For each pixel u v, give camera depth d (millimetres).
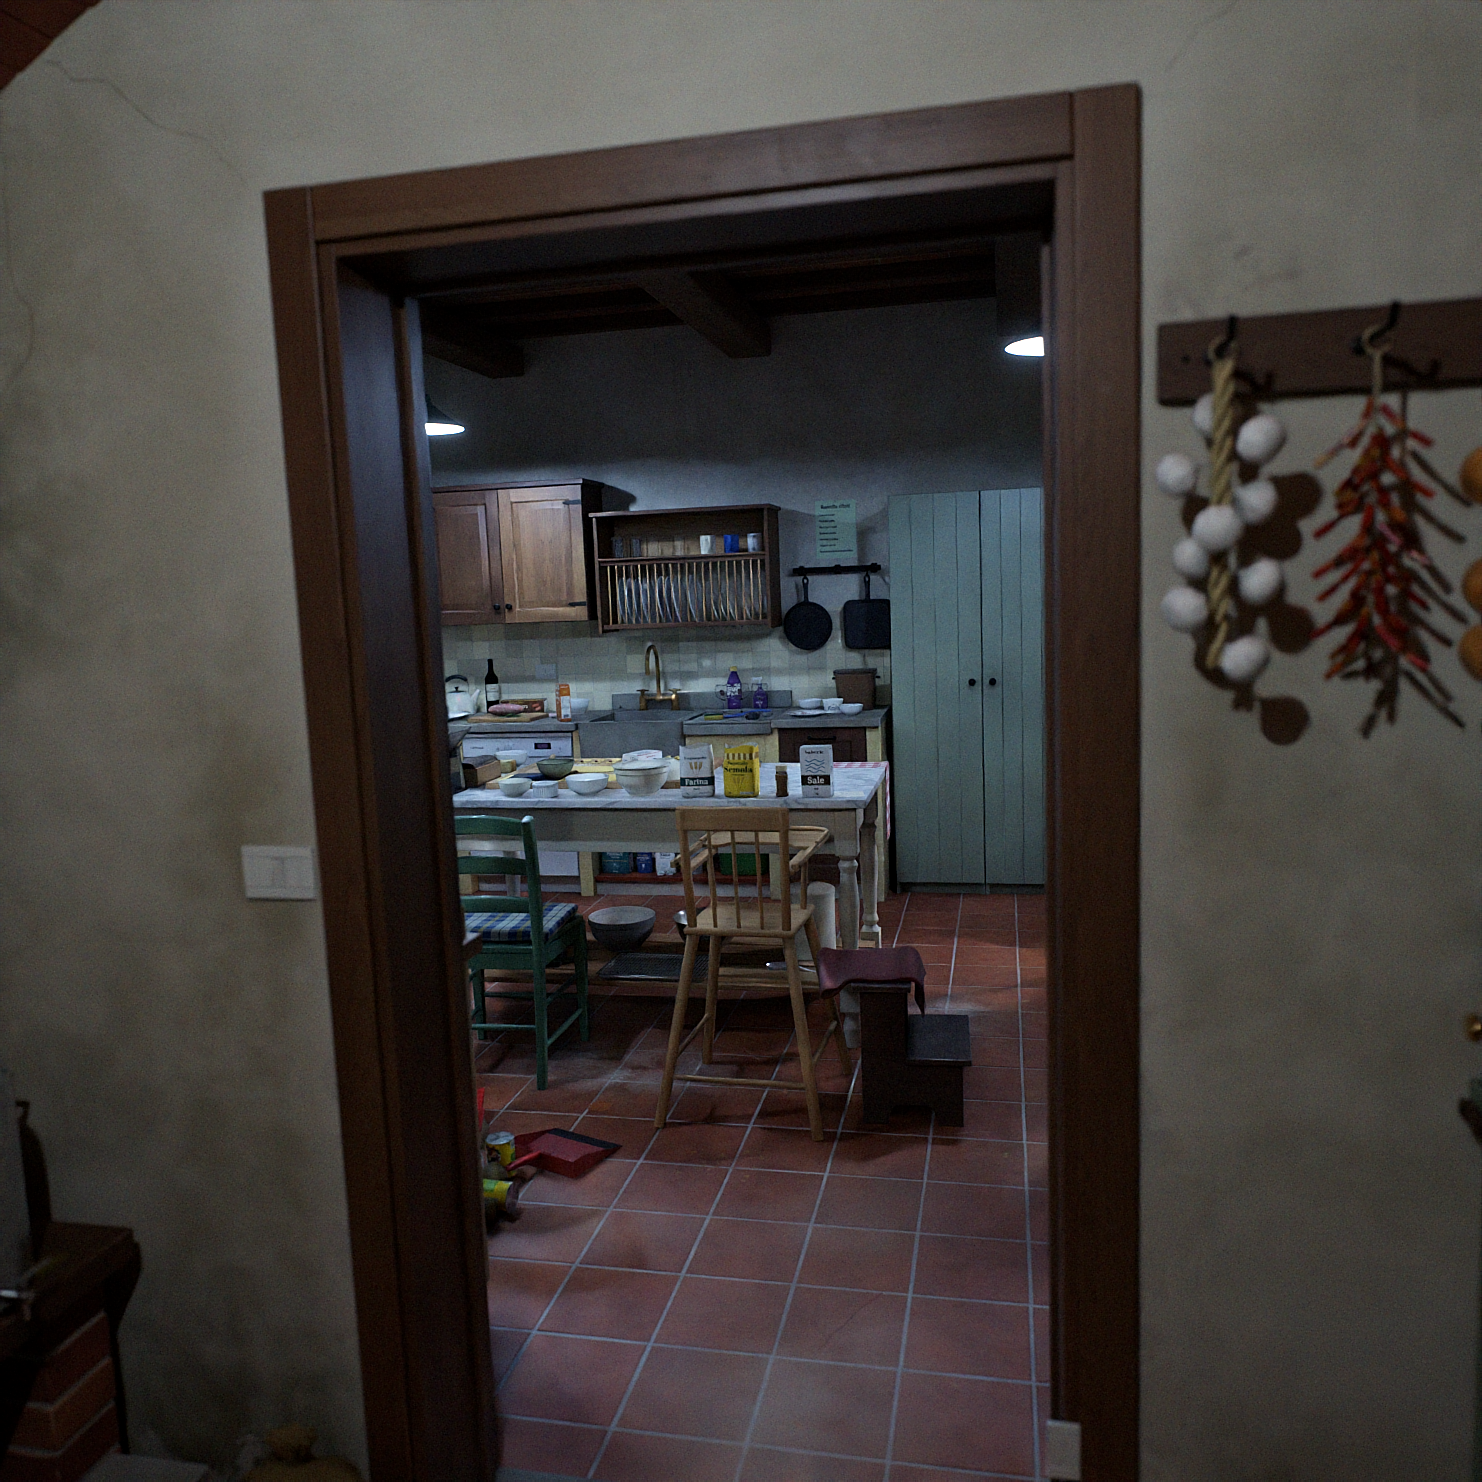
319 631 1740
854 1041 4036
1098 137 1435
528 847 3720
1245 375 1425
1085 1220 1607
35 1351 1792
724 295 5197
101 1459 1901
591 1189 3164
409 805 1872
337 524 1717
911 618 5817
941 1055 3422
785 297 5949
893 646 5853
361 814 1771
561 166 1578
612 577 6493
